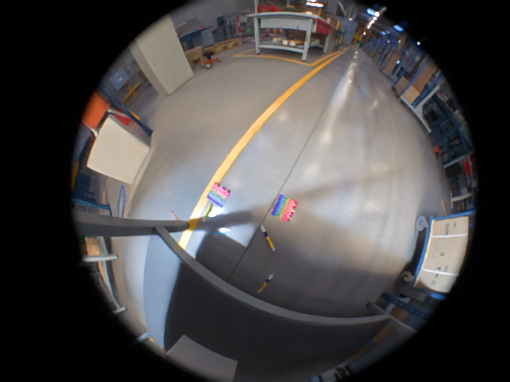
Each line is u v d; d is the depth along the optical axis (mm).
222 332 158
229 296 208
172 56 393
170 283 197
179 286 199
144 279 177
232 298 206
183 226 414
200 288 206
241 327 174
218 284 233
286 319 190
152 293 165
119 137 260
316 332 165
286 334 168
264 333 169
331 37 839
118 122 222
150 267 200
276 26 507
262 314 194
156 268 204
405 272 330
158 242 230
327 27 464
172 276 206
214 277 252
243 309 197
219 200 493
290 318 198
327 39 842
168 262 217
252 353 124
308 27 411
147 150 551
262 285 404
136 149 447
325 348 123
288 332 171
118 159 310
